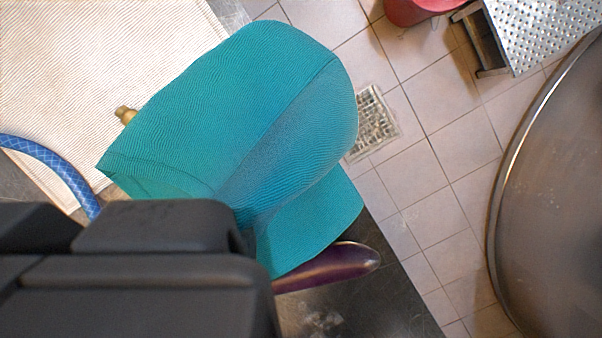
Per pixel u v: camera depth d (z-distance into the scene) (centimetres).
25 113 25.6
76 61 24.1
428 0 74.9
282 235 27.4
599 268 77.8
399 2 83.7
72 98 25.1
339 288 32.0
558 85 102.2
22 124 25.9
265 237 26.9
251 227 14.0
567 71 101.2
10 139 24.5
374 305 32.7
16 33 23.4
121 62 24.0
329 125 19.2
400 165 119.6
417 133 115.1
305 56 24.5
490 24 83.7
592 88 89.0
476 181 121.5
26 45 23.7
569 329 91.9
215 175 24.2
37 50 23.8
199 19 22.9
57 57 24.0
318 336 34.4
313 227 26.5
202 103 23.5
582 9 80.8
